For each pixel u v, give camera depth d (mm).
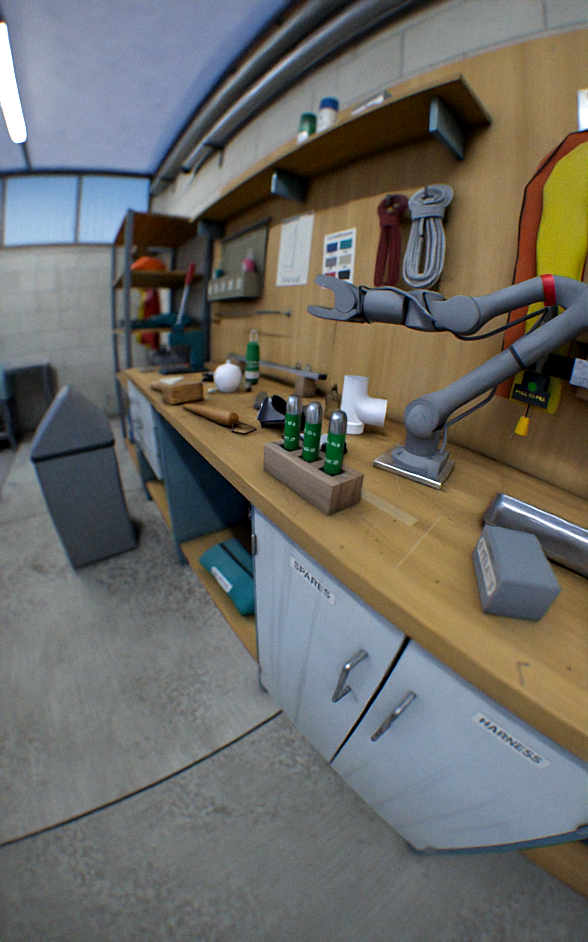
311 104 769
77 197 2062
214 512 1397
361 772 459
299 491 457
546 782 166
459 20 302
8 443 2383
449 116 411
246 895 305
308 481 434
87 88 896
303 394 1058
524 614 252
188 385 871
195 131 1297
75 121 1177
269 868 374
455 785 264
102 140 1528
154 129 1576
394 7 353
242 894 306
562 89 261
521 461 623
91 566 1254
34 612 934
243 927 232
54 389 2757
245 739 707
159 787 523
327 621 414
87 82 846
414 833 359
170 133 1693
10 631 815
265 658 688
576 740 141
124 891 249
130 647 930
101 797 447
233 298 1370
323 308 592
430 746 292
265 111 957
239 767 624
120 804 448
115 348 2119
